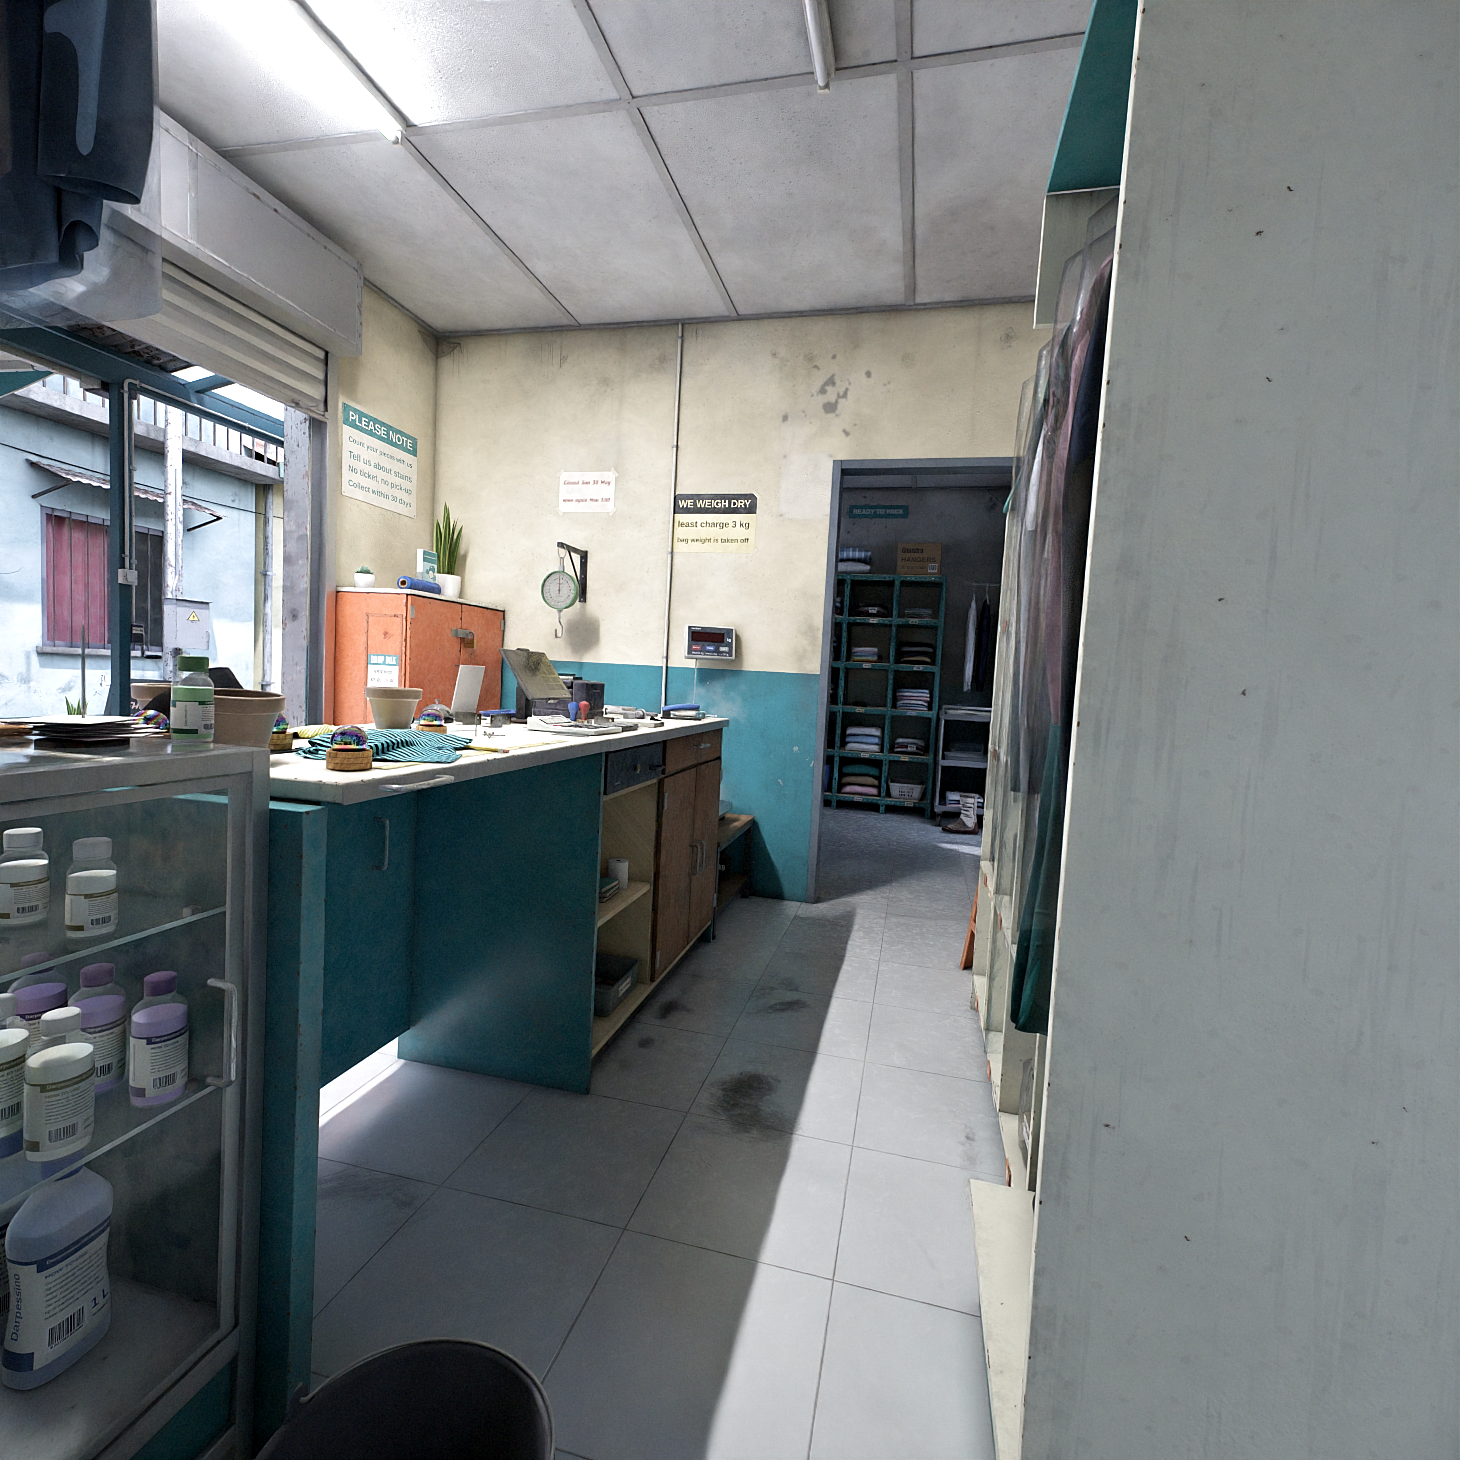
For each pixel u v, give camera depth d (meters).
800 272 3.119
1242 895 0.654
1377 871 0.629
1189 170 0.637
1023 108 2.197
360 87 2.213
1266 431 0.633
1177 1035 0.672
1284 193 0.622
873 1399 1.133
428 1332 1.205
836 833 5.287
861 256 2.981
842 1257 1.403
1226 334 0.636
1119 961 0.680
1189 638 0.654
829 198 2.638
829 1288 1.331
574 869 1.860
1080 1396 0.707
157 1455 0.888
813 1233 1.458
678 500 3.653
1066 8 1.879
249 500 8.041
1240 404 0.636
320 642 3.265
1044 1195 0.705
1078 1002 0.690
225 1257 0.948
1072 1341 0.706
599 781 1.833
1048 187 1.192
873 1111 1.880
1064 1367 0.709
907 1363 1.195
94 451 6.562
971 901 3.779
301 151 2.562
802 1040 2.226
